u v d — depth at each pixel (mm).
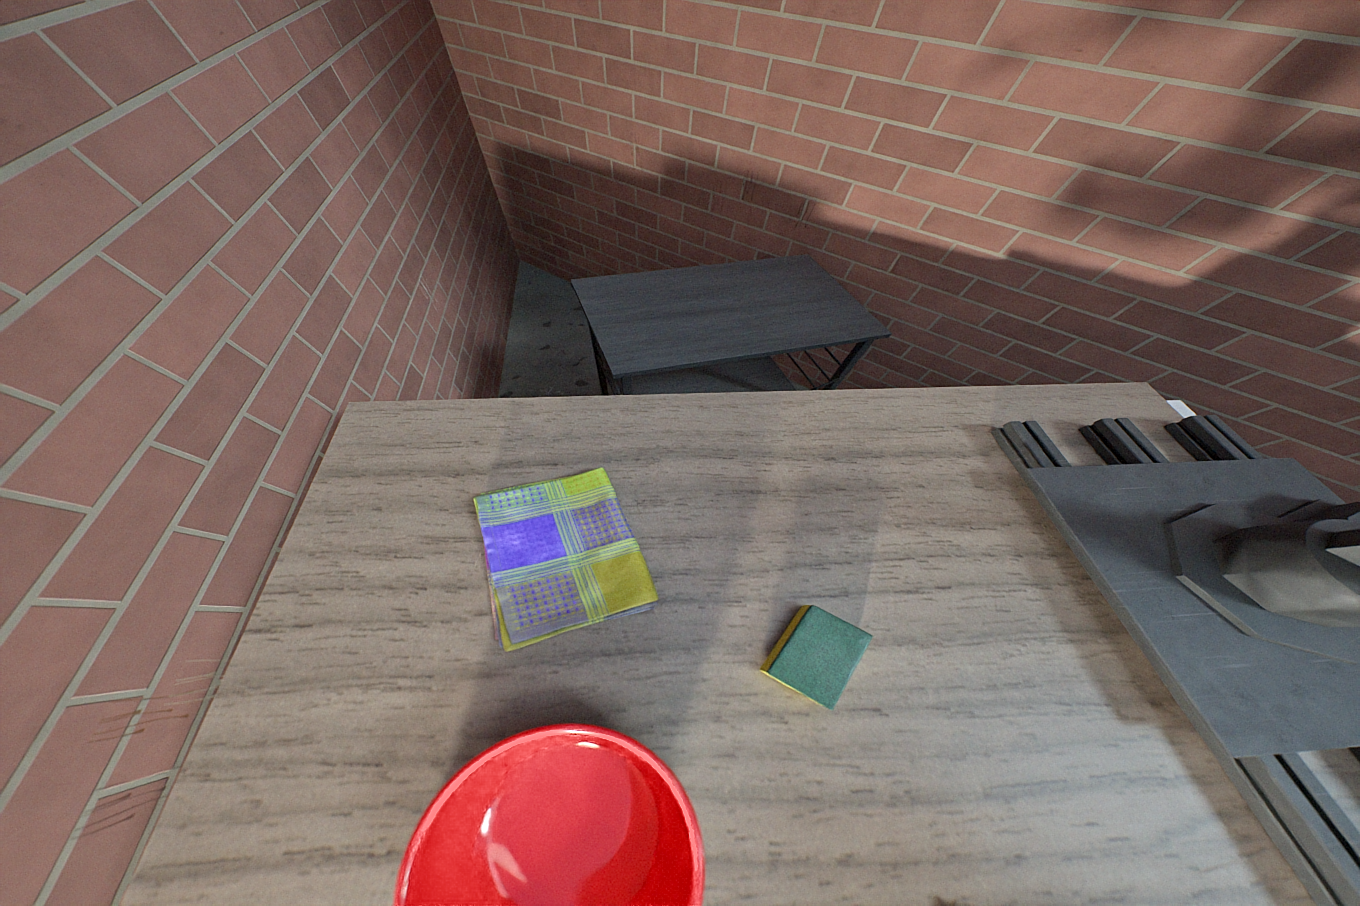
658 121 1249
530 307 2080
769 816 367
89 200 427
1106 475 541
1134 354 1039
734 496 552
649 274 988
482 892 317
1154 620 435
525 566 476
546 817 352
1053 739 407
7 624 349
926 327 1291
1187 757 403
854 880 345
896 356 1436
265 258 636
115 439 432
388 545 497
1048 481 532
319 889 331
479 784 347
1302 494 535
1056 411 664
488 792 352
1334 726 385
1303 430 971
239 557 556
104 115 446
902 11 806
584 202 1688
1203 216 798
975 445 618
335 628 442
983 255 1053
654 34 1073
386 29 1060
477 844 334
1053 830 368
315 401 714
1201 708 389
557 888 327
